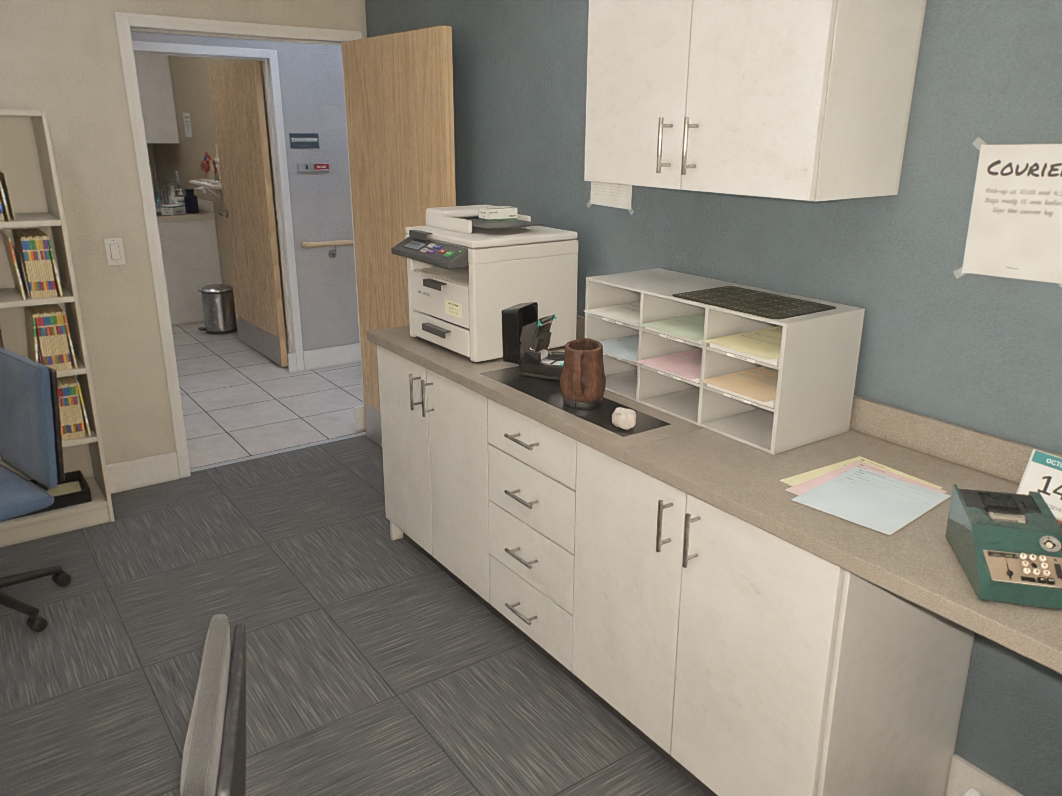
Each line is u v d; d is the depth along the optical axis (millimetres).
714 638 2005
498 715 2526
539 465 2497
